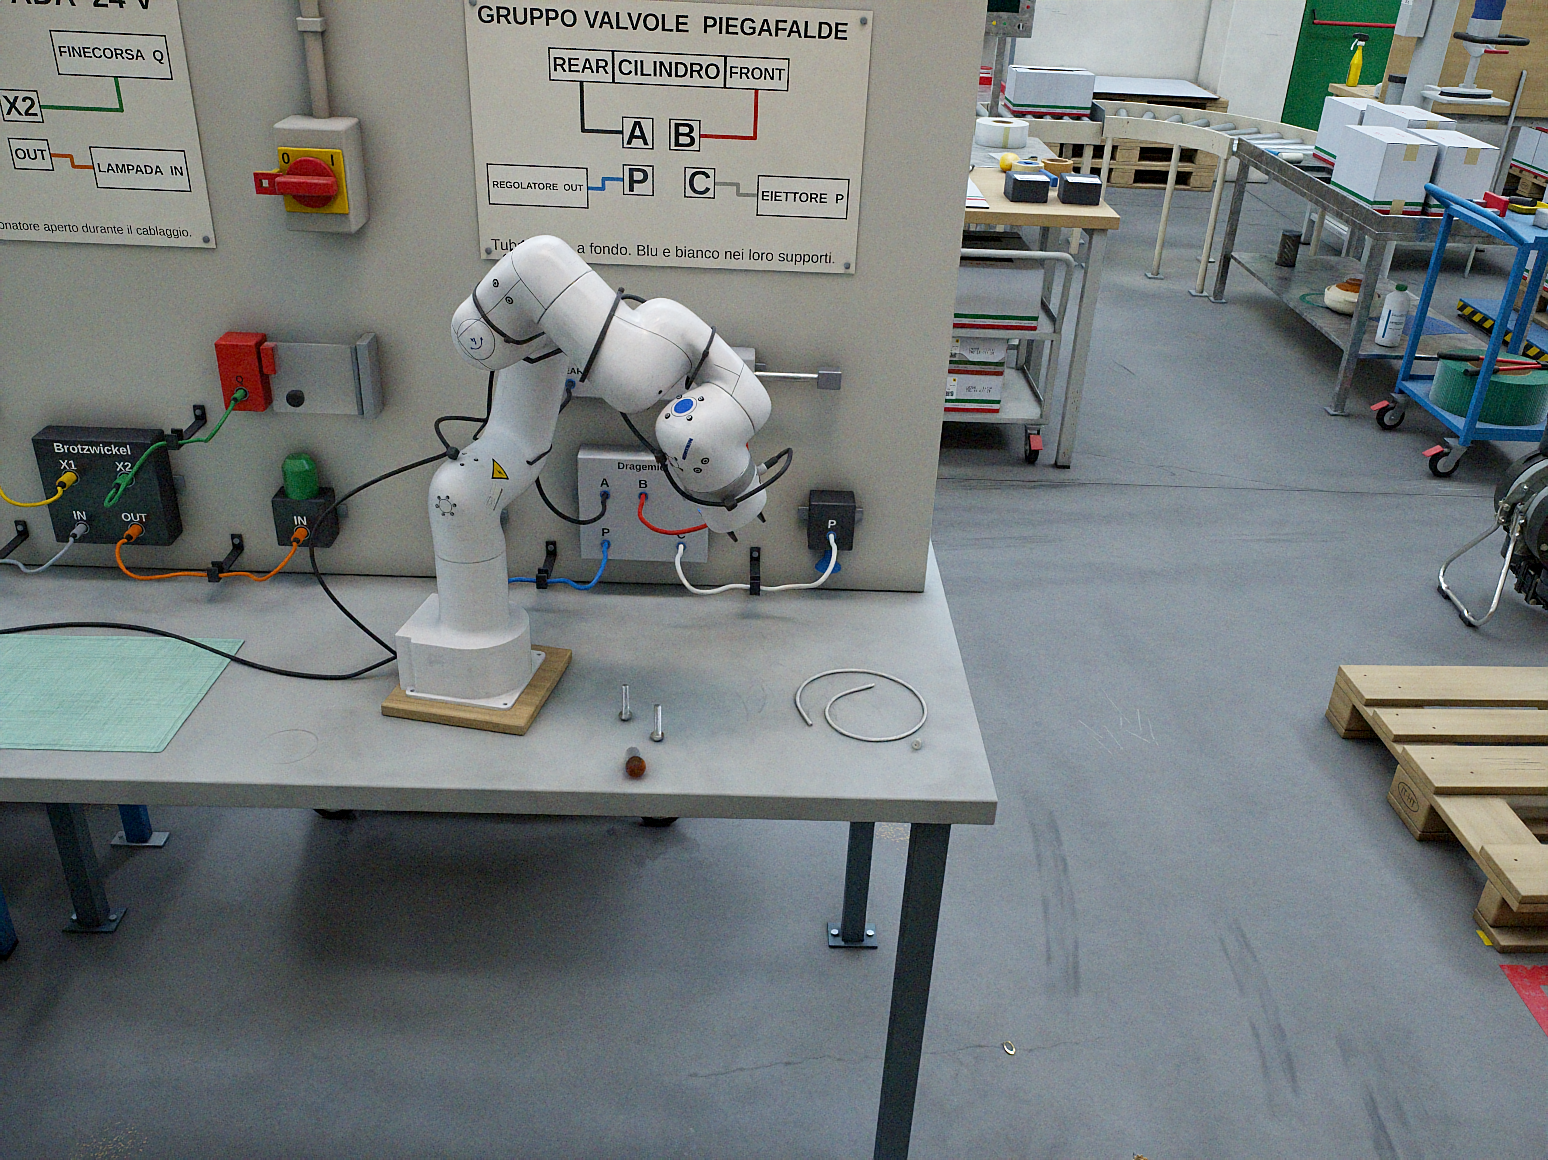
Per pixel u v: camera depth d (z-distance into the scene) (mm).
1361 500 4352
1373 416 5069
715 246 1619
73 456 1688
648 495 1730
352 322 1657
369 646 1668
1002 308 4288
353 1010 2243
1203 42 9083
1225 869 2673
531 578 1738
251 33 1496
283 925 2413
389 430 1727
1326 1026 2312
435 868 2567
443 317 1657
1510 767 2785
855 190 1590
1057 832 2752
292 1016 2226
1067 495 4279
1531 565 3664
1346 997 2376
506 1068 2151
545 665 1619
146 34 1492
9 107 1526
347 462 1747
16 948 2333
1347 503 4325
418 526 1794
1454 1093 2195
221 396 1700
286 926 2411
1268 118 8879
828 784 1459
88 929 2373
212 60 1509
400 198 1586
